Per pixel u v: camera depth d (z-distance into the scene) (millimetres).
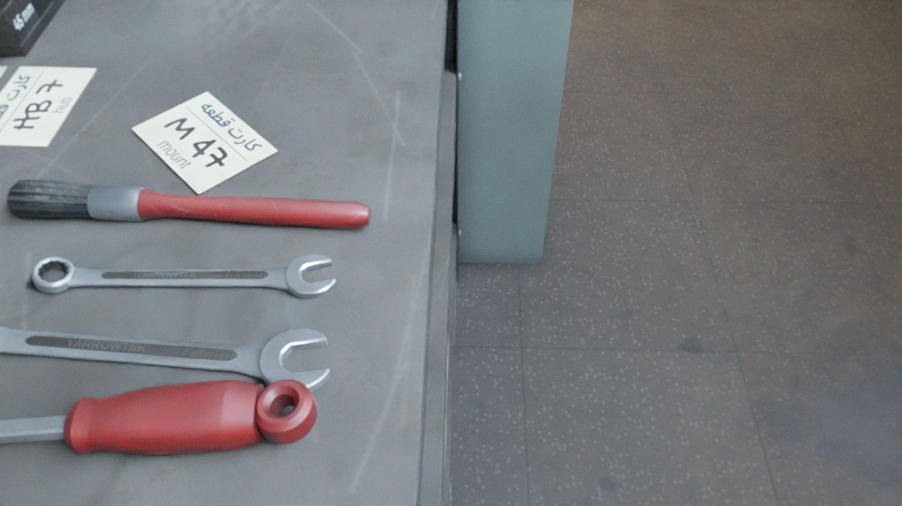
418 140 508
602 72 2017
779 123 1859
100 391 380
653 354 1411
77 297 422
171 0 638
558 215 1661
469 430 1312
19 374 388
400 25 605
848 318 1457
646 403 1341
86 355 388
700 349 1416
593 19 2194
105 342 392
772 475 1246
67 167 496
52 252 445
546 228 1635
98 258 441
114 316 412
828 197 1681
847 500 1214
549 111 1279
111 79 562
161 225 459
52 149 509
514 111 1282
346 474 348
